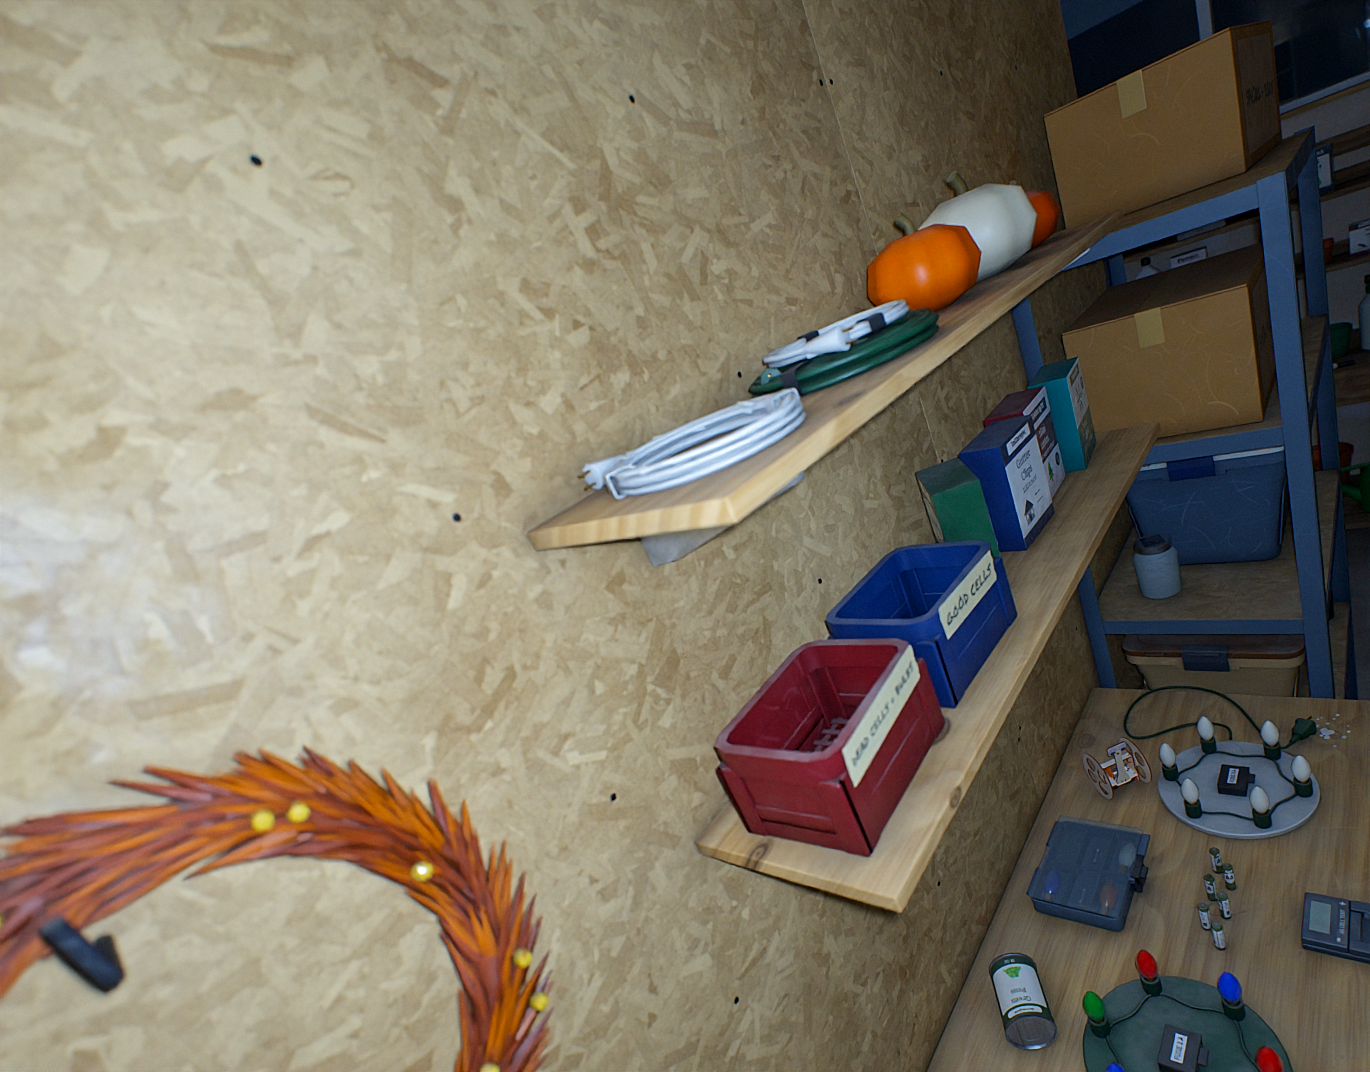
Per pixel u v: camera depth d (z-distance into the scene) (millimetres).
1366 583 2898
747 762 696
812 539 965
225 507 486
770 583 899
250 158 502
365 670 547
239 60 500
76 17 438
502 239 643
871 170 1105
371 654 551
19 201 417
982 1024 1168
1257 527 1662
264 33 511
